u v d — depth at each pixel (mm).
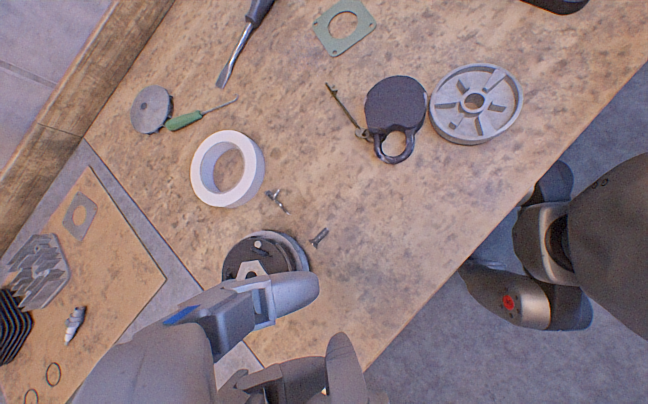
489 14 306
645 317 217
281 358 328
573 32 277
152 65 477
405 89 297
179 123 416
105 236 450
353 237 321
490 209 279
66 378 434
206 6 454
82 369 425
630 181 227
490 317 1024
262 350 338
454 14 319
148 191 438
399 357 1105
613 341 905
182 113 437
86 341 431
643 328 225
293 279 147
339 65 358
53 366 447
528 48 288
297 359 156
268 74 393
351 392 90
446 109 297
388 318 296
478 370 1014
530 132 277
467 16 313
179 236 405
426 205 299
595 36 270
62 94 445
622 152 966
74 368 431
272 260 290
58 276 458
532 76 283
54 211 508
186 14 467
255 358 339
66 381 433
